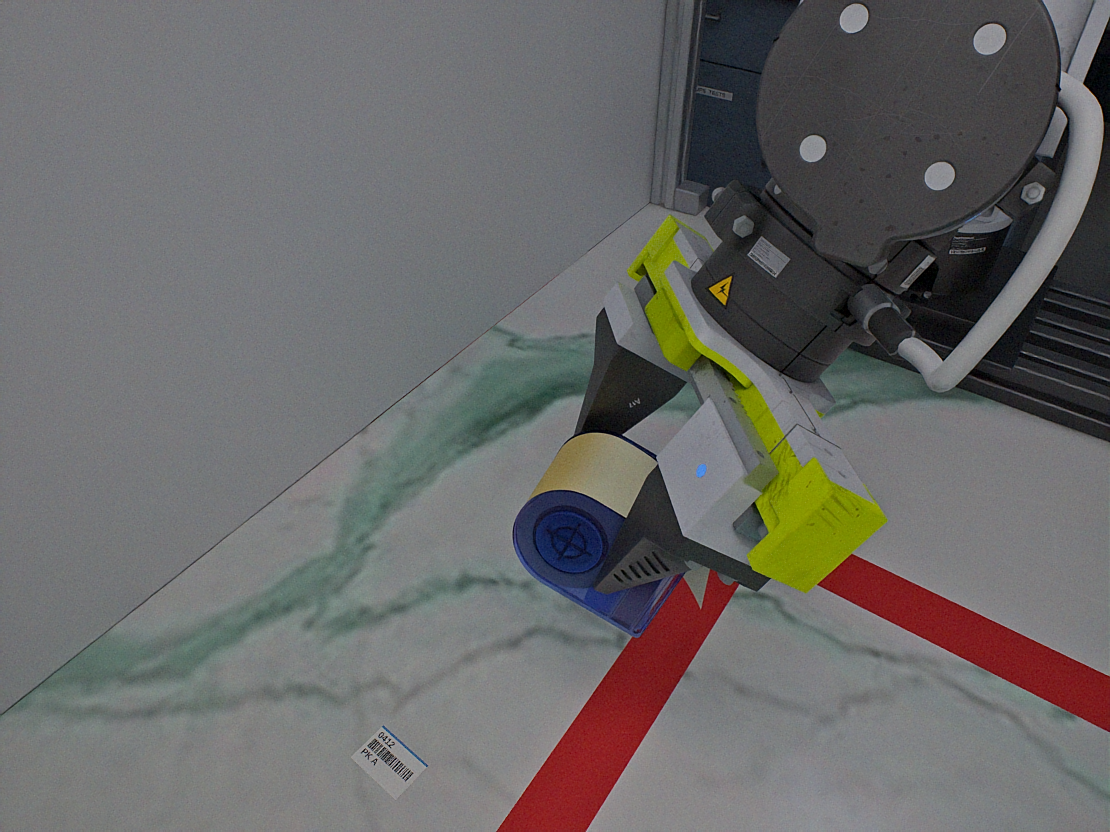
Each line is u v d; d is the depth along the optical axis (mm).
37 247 403
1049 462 642
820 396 277
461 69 605
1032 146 171
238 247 502
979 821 442
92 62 391
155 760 469
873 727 482
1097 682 502
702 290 275
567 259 848
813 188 192
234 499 582
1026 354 681
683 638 527
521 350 751
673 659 515
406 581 561
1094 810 446
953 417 681
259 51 462
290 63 482
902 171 183
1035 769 463
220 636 530
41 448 446
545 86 700
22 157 381
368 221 586
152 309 469
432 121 601
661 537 256
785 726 483
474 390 710
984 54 172
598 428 355
